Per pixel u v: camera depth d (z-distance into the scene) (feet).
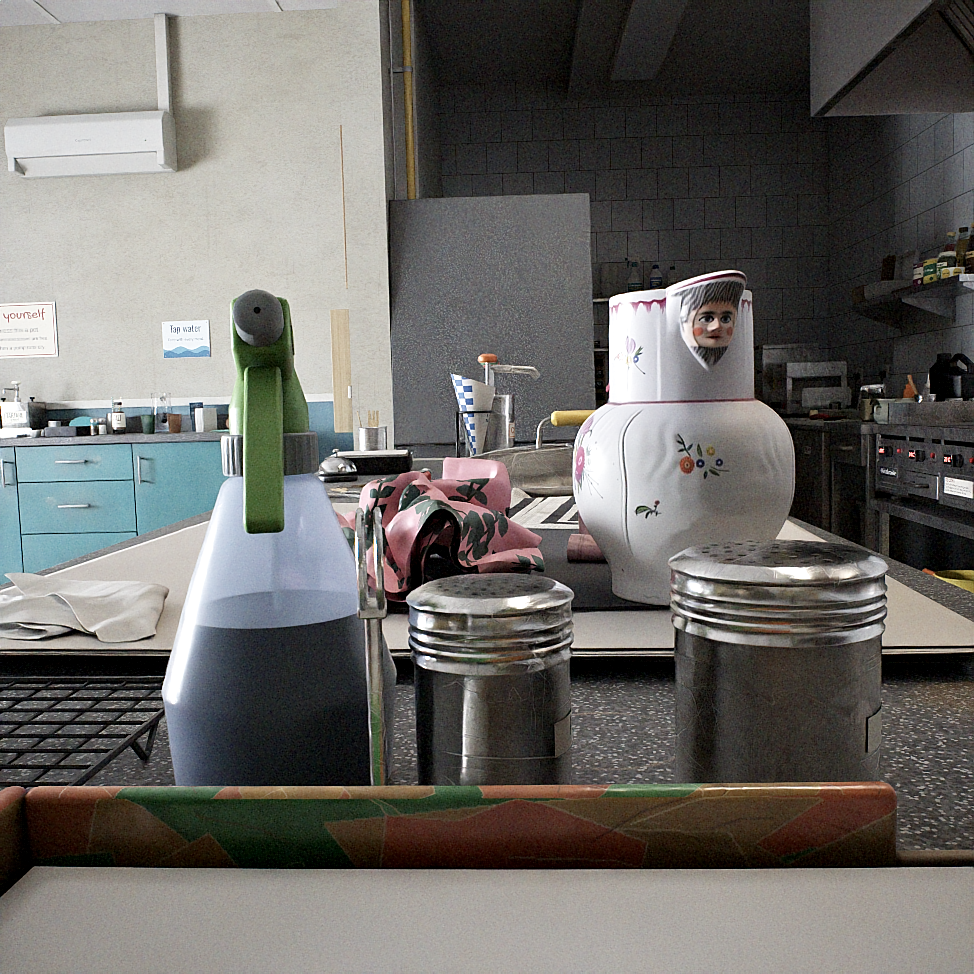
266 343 1.100
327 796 0.743
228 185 16.757
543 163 20.685
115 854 0.754
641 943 0.608
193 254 16.886
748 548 1.092
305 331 16.938
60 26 16.612
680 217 20.685
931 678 1.662
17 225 16.949
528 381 11.422
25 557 15.701
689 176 20.601
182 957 0.605
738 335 1.970
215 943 0.621
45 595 2.148
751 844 0.726
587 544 2.552
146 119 16.035
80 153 16.159
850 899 0.652
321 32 16.468
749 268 20.729
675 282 20.382
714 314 1.890
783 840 0.725
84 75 16.673
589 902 0.660
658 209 20.686
